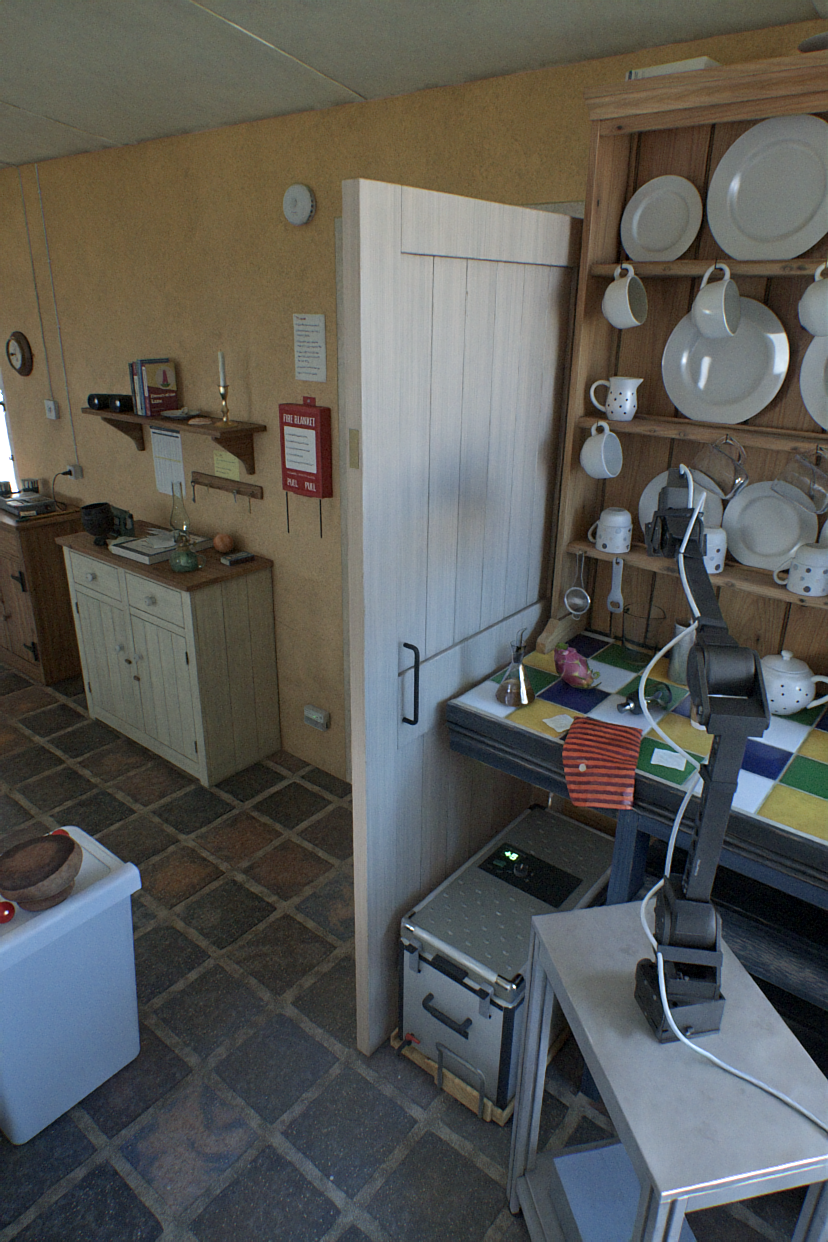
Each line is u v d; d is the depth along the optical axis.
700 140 1.681
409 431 1.516
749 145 1.608
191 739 3.038
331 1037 2.039
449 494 1.670
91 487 3.734
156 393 2.987
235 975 2.221
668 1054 1.125
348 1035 2.043
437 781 1.925
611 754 1.592
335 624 2.898
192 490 3.226
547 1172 1.580
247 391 2.844
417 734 1.782
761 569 1.812
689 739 1.663
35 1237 1.584
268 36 1.857
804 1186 1.701
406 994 1.916
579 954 1.298
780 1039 1.150
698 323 1.598
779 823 1.395
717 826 1.063
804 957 1.521
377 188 1.283
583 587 1.990
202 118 2.493
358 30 1.775
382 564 1.534
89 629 3.321
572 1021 1.216
